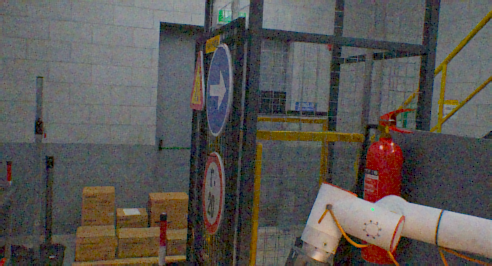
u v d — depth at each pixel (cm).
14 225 444.7
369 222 88.0
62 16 441.8
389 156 134.3
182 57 504.1
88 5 448.2
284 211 534.2
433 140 130.7
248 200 193.7
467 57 427.4
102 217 429.7
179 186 515.7
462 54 433.6
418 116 221.1
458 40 439.0
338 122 546.2
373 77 555.9
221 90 203.1
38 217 390.8
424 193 133.7
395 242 88.6
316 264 91.7
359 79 550.0
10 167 419.8
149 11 466.7
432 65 217.2
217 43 222.0
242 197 193.0
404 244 141.8
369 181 137.9
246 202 193.5
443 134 126.9
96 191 430.1
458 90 437.2
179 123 509.5
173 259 390.5
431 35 215.5
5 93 432.2
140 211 454.1
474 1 421.2
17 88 435.0
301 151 534.2
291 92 524.6
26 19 432.3
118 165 470.4
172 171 511.7
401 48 210.9
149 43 469.4
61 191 455.4
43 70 440.7
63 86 447.5
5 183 358.8
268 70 536.9
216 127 208.8
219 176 202.7
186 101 509.7
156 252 396.0
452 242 89.5
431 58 216.6
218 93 208.2
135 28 463.8
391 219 87.0
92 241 376.7
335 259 186.7
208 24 275.4
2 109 432.6
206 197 224.5
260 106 294.5
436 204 128.8
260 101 293.2
